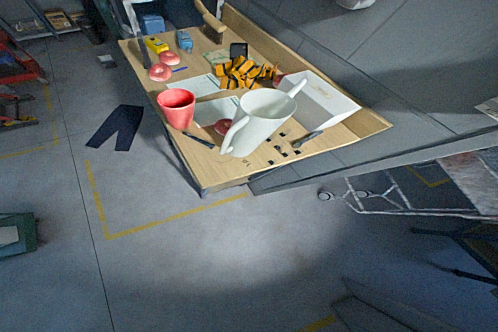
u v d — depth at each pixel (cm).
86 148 143.1
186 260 105.3
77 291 98.9
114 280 101.1
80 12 202.4
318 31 36.6
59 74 186.7
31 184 129.1
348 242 108.7
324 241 109.1
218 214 117.5
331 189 124.5
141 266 104.1
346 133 39.2
